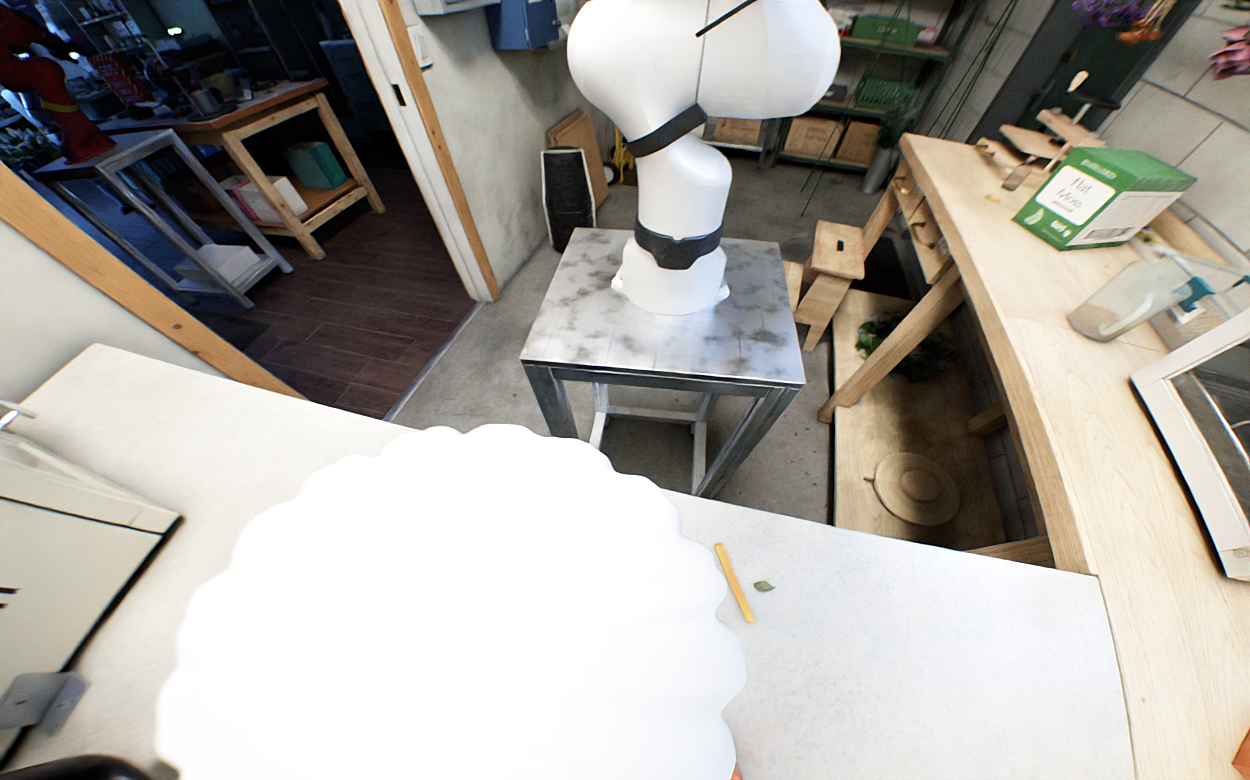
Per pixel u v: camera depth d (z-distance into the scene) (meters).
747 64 0.297
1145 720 0.273
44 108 1.026
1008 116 1.608
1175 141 0.779
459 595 0.143
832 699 0.303
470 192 1.481
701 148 0.401
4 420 0.368
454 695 0.121
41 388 0.494
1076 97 0.807
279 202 1.804
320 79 1.732
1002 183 0.955
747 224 2.381
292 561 0.162
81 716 0.264
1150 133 0.849
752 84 0.311
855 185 2.802
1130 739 0.268
